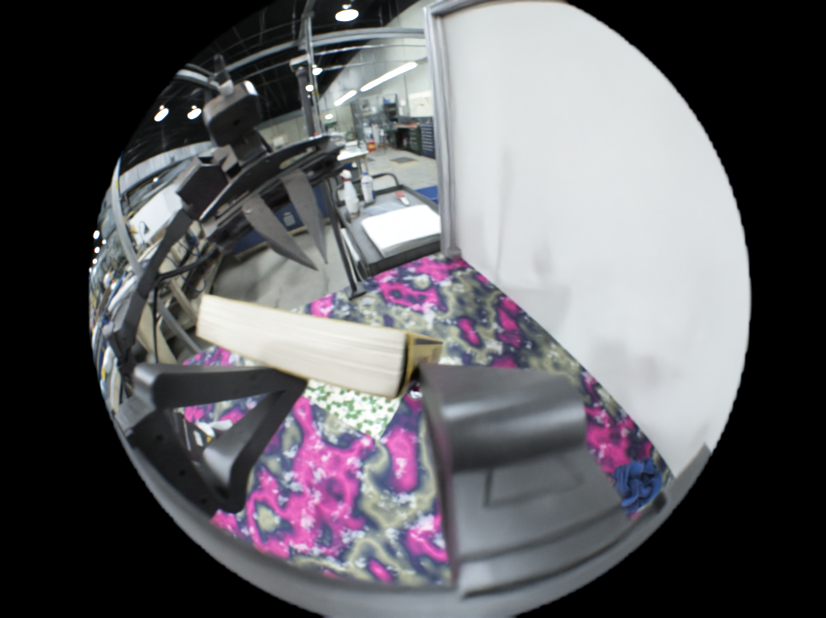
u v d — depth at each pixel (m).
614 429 0.370
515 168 0.476
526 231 0.536
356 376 0.074
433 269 0.827
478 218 0.685
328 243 2.837
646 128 0.176
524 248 0.566
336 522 0.306
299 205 0.171
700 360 0.196
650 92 0.119
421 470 0.388
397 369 0.073
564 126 0.315
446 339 0.614
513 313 0.655
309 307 0.742
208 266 2.675
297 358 0.078
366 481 0.374
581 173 0.338
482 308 0.679
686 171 0.146
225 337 0.085
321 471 0.386
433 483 0.367
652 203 0.235
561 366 0.515
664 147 0.165
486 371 0.051
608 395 0.433
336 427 0.461
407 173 4.857
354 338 0.077
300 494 0.343
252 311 0.085
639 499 0.210
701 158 0.099
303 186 0.171
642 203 0.253
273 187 0.180
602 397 0.434
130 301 0.142
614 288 0.368
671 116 0.112
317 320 0.080
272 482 0.354
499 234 0.631
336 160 0.219
